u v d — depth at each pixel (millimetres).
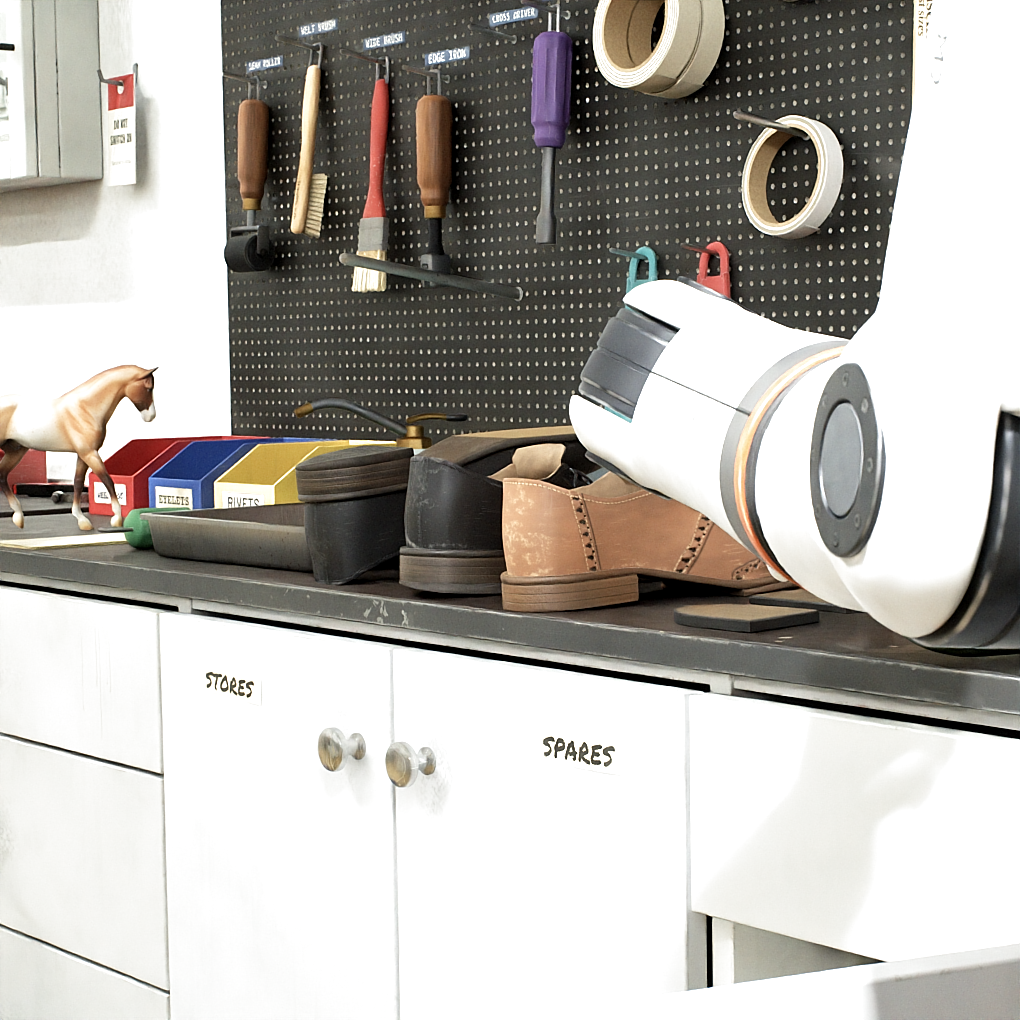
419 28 2271
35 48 2771
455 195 2243
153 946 1869
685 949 1373
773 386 707
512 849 1496
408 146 2297
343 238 2394
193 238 2681
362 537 1664
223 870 1777
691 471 766
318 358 2442
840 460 596
